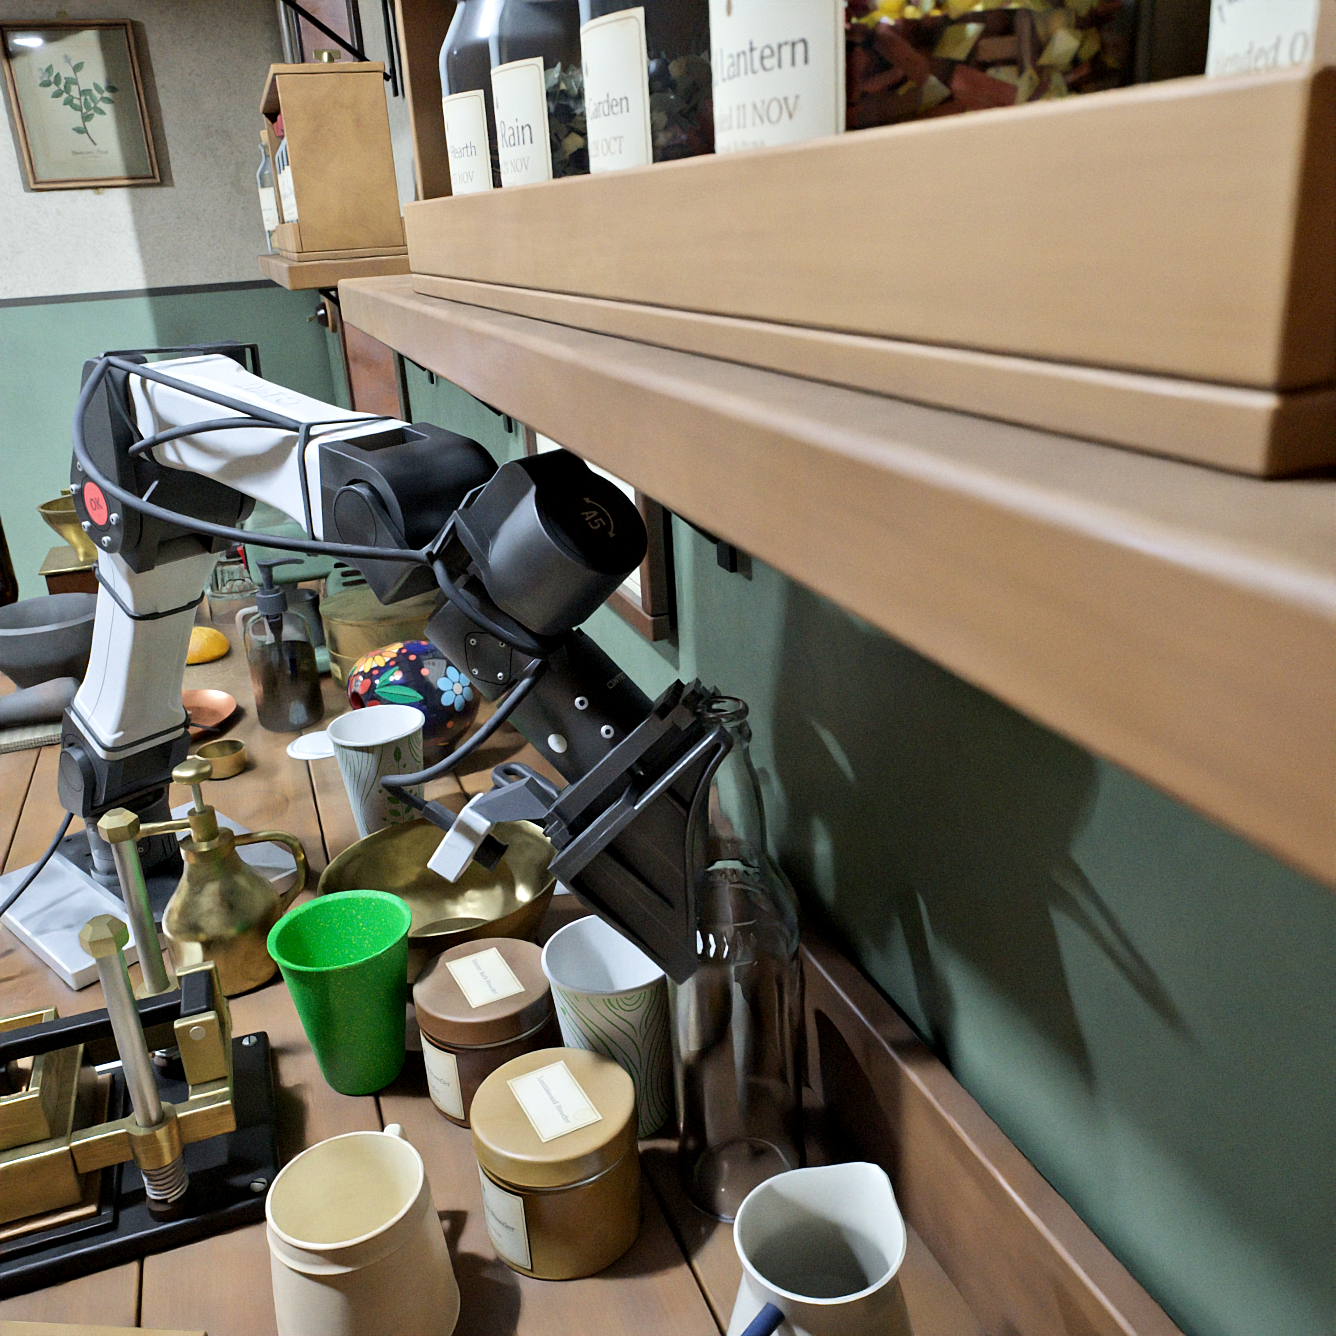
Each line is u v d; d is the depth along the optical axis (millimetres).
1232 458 113
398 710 1044
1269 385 108
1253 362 109
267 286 3254
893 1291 475
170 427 683
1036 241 133
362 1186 606
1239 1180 418
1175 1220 455
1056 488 114
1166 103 113
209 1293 609
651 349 247
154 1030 722
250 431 638
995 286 141
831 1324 458
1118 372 127
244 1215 645
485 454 605
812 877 731
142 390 680
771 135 211
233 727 1307
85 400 616
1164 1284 468
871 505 143
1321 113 100
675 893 559
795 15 200
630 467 229
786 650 709
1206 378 115
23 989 868
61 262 3074
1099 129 122
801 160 179
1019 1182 522
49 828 1106
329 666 1419
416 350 453
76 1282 620
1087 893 472
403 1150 587
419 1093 740
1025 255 136
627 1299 591
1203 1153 433
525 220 324
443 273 437
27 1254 620
